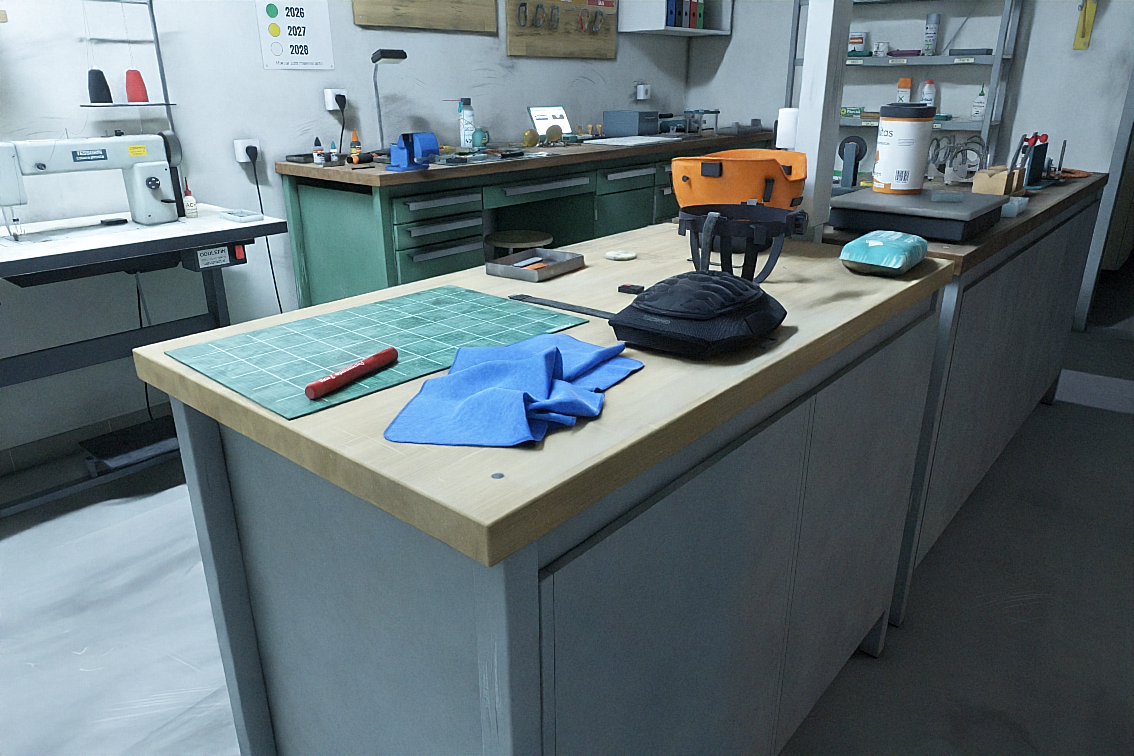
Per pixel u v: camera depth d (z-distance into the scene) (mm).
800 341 999
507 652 654
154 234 2230
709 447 875
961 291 1545
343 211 2858
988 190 2103
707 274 1018
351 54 3128
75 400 2638
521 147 3581
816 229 1616
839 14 1471
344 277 2971
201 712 1573
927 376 1493
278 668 1109
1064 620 1837
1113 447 2696
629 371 882
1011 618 1844
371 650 904
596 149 3475
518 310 1124
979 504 2337
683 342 918
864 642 1720
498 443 714
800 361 984
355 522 846
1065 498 2370
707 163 1415
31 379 2312
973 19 3851
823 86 1497
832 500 1216
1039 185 2385
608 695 800
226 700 1604
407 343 984
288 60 2933
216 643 1766
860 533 1378
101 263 2250
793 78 4278
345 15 3070
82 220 2453
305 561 954
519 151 3122
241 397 826
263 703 1165
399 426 753
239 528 1062
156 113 2628
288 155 2984
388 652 878
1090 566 2040
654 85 4700
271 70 2895
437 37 3425
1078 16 3581
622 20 4290
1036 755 1471
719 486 890
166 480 2483
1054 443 2727
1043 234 2133
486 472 668
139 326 2742
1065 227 2314
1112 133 3617
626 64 4454
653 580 819
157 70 2601
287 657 1076
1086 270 3830
